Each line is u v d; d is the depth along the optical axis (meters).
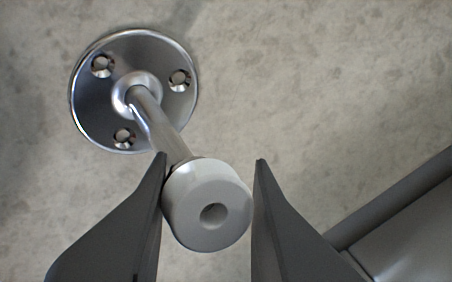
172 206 0.237
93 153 0.332
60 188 0.334
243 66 0.338
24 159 0.324
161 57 0.321
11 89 0.311
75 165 0.332
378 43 0.353
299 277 0.204
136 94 0.313
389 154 0.379
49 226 0.339
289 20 0.336
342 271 0.208
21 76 0.310
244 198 0.242
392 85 0.364
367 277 0.427
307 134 0.360
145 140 0.333
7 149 0.320
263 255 0.235
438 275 0.405
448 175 0.473
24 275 0.344
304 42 0.342
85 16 0.309
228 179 0.238
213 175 0.237
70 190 0.335
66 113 0.322
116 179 0.340
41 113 0.318
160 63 0.322
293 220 0.229
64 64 0.314
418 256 0.421
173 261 0.365
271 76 0.343
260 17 0.331
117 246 0.210
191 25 0.324
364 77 0.358
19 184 0.327
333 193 0.377
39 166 0.327
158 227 0.247
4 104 0.312
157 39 0.318
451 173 0.473
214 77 0.335
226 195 0.240
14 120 0.316
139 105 0.305
